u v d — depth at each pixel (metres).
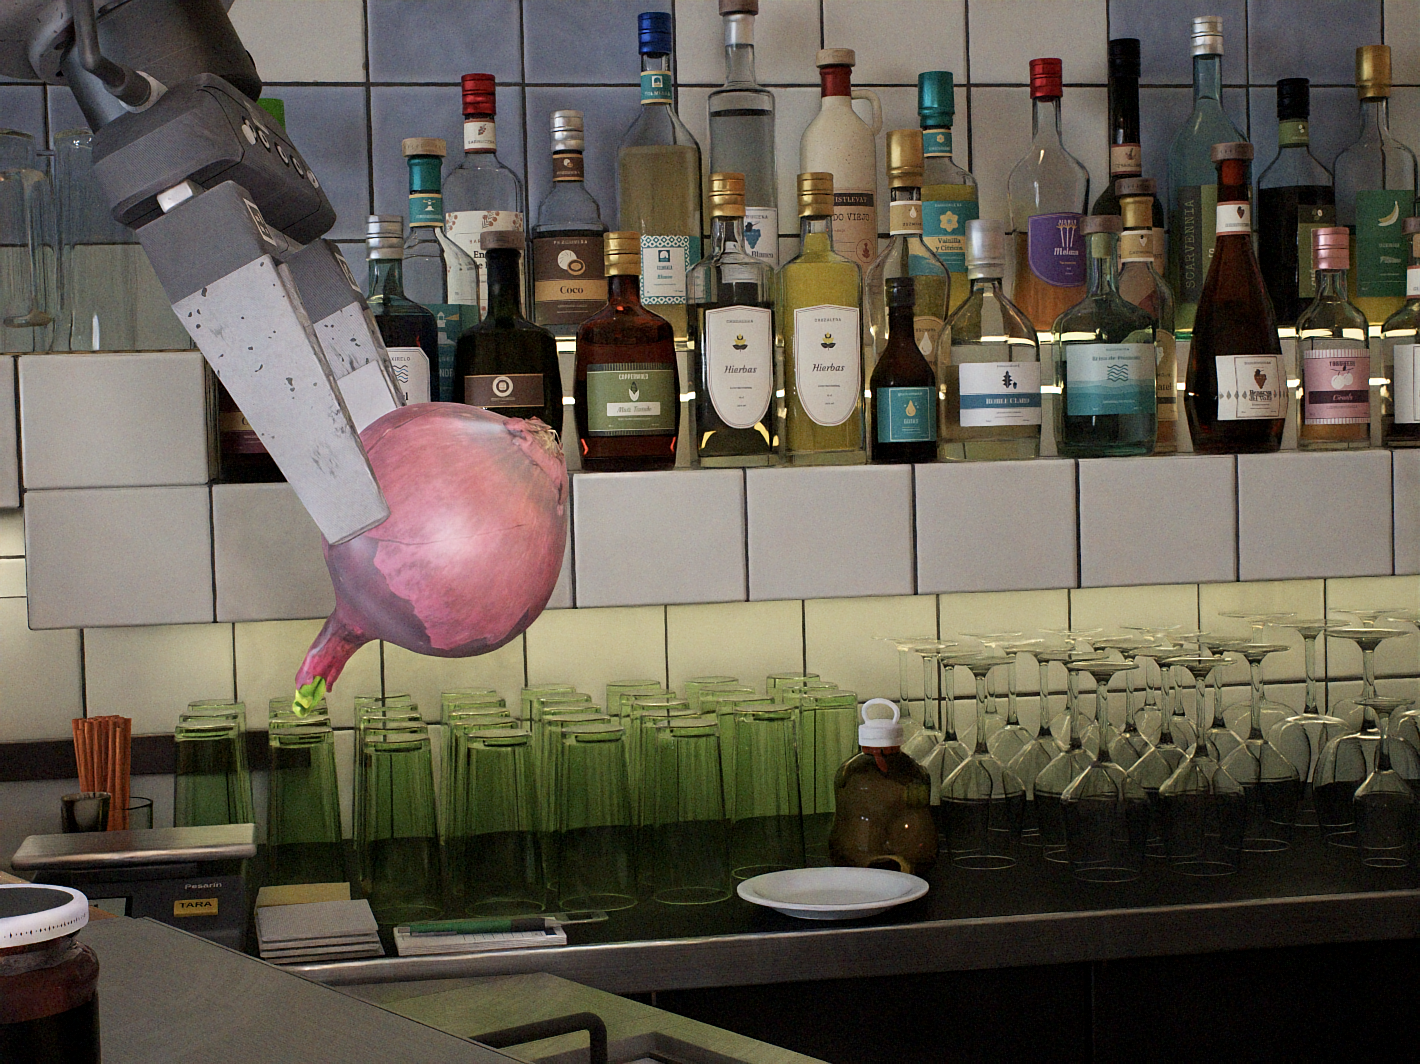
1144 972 1.905
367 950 1.782
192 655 2.281
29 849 1.828
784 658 2.391
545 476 0.608
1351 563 2.020
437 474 0.594
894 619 2.411
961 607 2.424
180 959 1.329
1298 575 2.011
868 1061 1.865
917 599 2.415
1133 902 1.910
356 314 0.670
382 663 2.316
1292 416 2.196
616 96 2.185
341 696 2.310
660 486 1.904
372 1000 1.704
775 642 2.389
